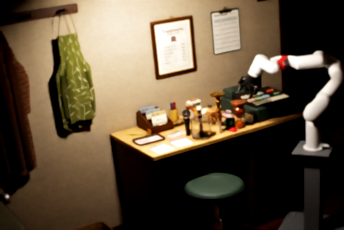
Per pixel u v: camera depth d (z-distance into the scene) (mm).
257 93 3918
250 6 4080
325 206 4144
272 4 4175
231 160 3951
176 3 3773
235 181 3502
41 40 3382
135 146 3529
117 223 4003
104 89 3679
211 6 3915
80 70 3465
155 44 3758
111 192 3911
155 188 3464
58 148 3626
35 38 3360
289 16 6029
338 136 5390
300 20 6121
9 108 3276
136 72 3762
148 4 3673
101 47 3590
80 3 3441
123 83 3736
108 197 3909
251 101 3806
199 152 4158
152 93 3866
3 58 3211
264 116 3761
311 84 6446
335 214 4020
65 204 3756
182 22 3821
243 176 3884
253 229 3928
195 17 3875
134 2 3620
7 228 2920
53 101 3525
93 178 3811
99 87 3657
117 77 3703
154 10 3706
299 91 6380
